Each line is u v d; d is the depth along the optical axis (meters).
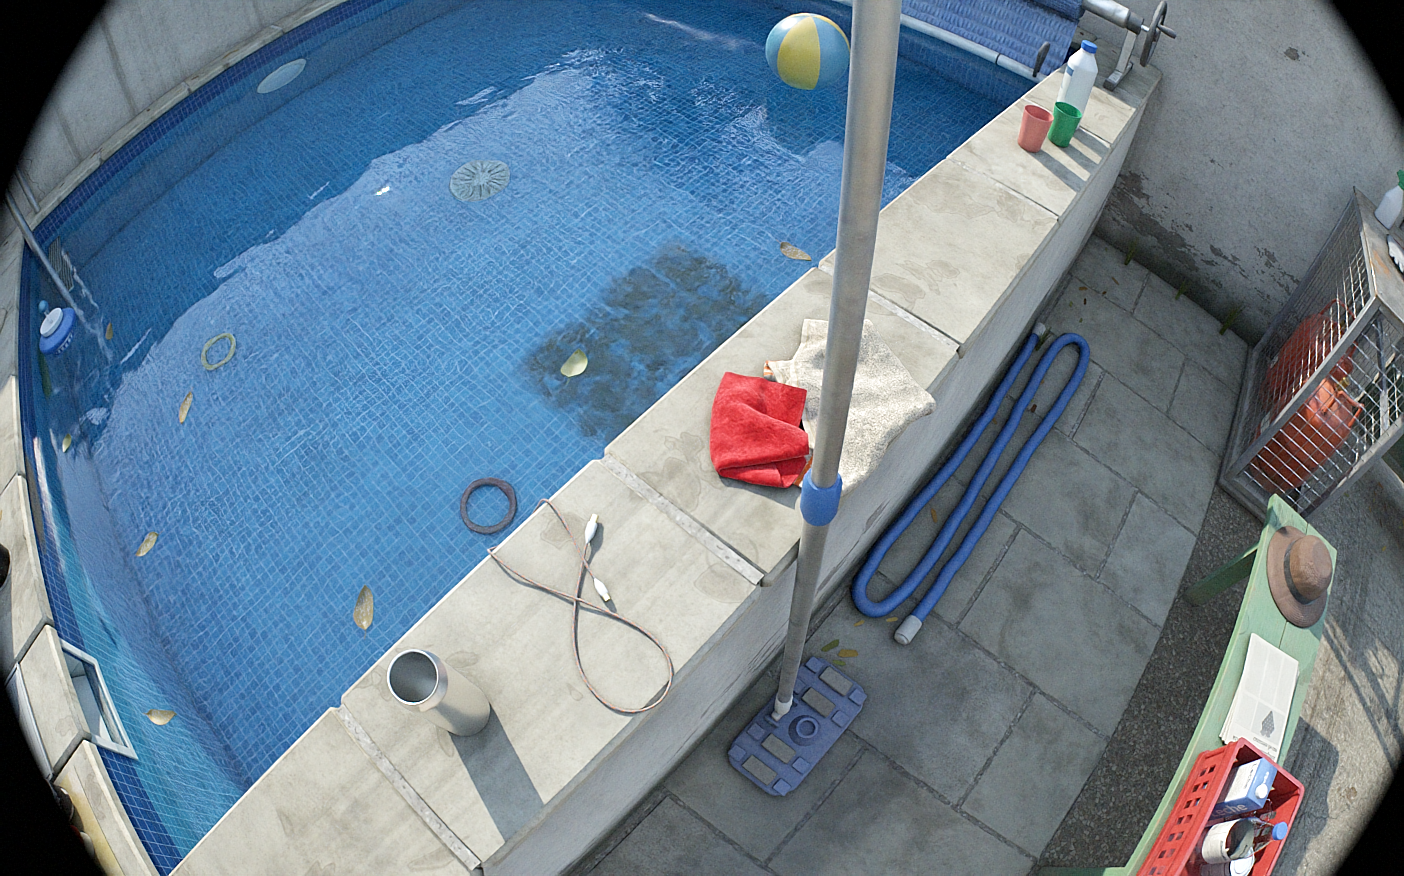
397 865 0.618
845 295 0.491
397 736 0.709
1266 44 1.449
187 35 1.817
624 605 0.816
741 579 0.837
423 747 0.705
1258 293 2.154
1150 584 1.757
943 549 1.800
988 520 1.842
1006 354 1.974
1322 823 1.219
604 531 0.869
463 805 0.670
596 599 0.819
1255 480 1.913
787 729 1.547
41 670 0.656
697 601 0.821
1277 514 1.376
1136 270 2.523
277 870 0.584
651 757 1.106
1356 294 1.675
